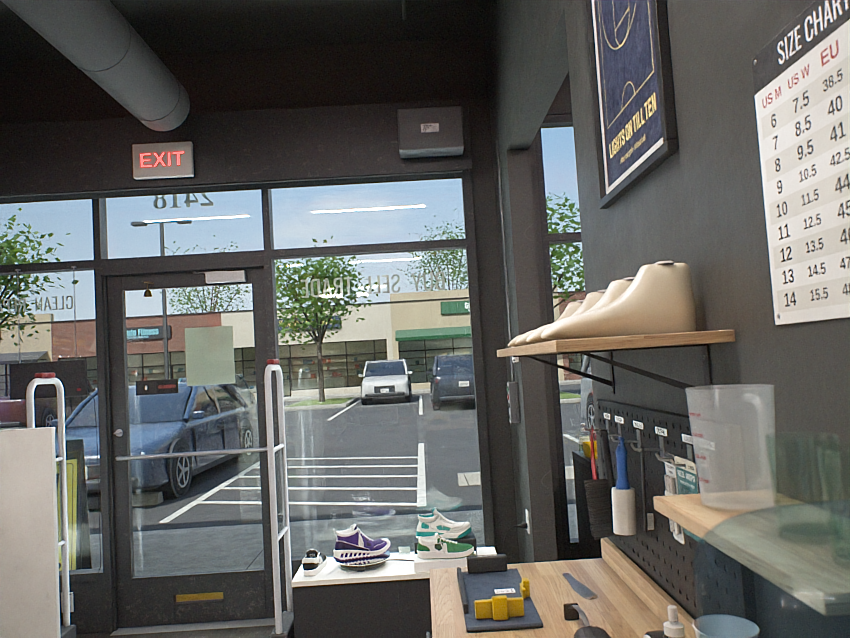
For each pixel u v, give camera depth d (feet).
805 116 2.892
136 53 9.877
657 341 3.670
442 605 5.434
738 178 3.542
